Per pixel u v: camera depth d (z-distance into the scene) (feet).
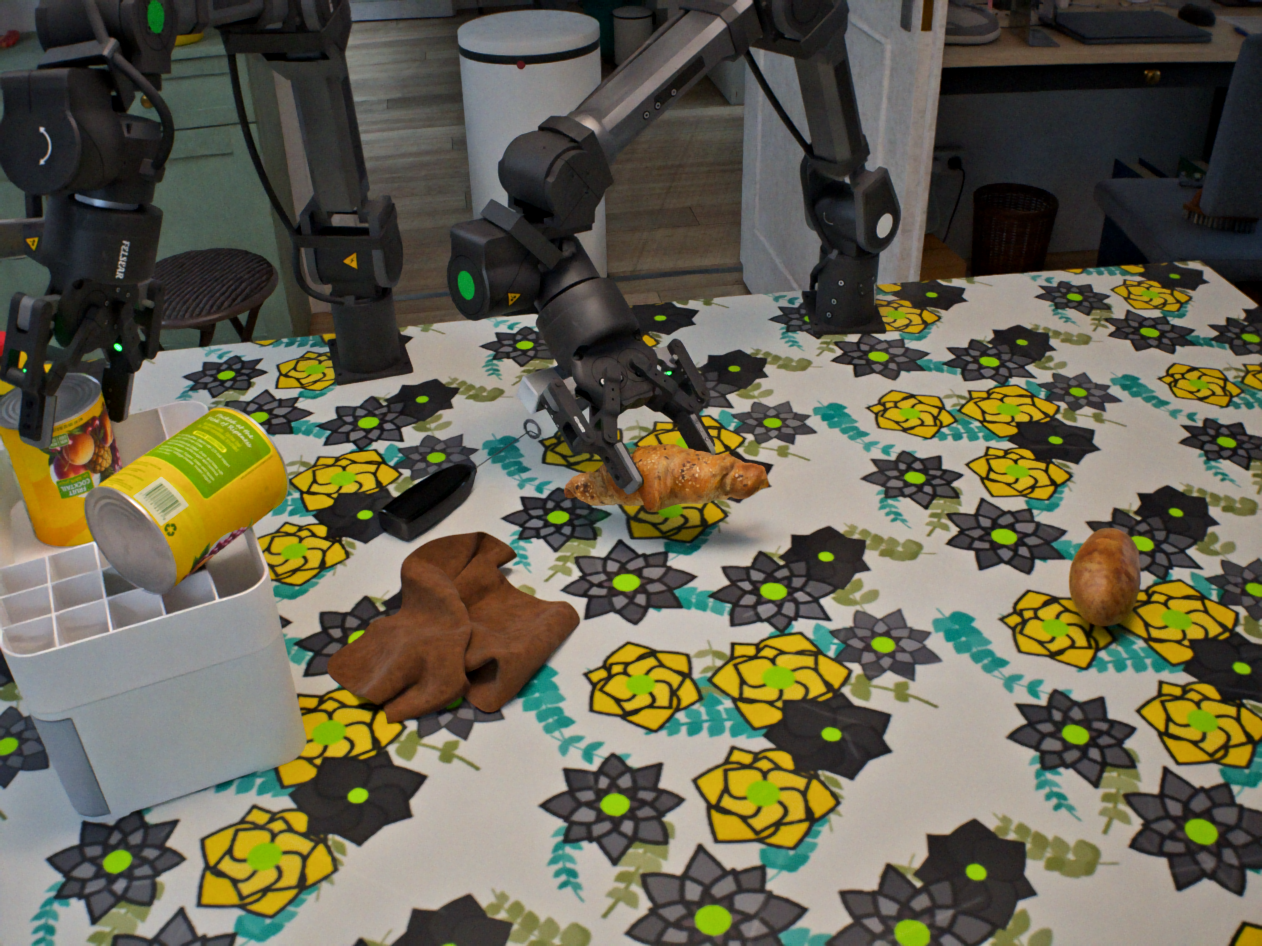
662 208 12.028
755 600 3.042
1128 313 4.337
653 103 3.190
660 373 3.218
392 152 13.759
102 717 2.332
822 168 3.922
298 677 2.845
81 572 2.510
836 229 4.074
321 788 2.552
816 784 2.529
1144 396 3.834
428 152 13.709
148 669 2.325
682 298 10.282
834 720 2.684
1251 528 3.223
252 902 2.303
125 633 2.260
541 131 3.177
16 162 2.217
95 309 2.517
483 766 2.599
